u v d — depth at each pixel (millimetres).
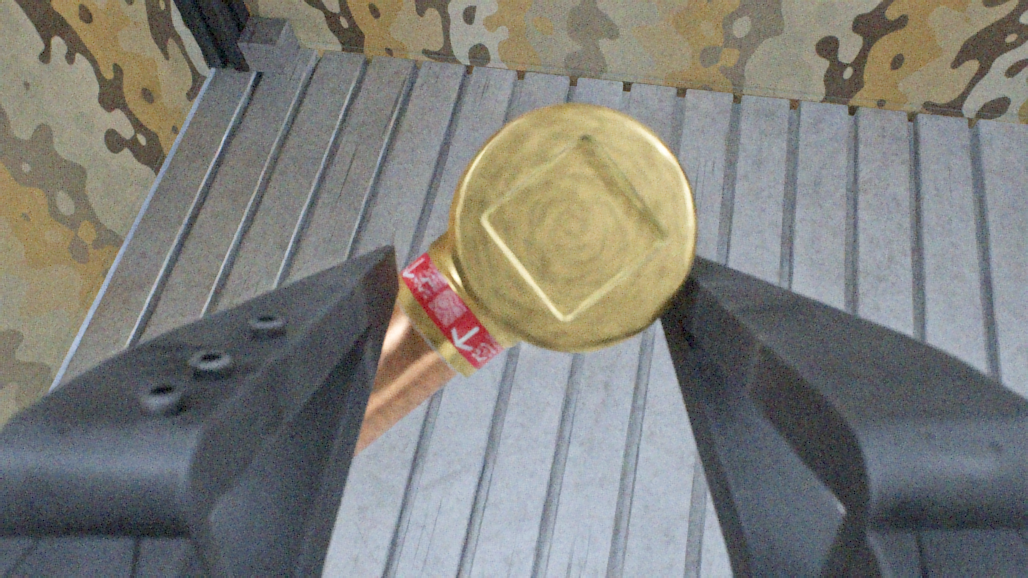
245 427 84
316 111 712
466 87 731
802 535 106
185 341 95
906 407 76
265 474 113
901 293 593
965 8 574
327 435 117
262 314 105
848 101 676
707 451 120
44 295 579
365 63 746
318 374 106
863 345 92
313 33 732
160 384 78
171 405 76
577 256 120
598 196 119
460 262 115
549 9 651
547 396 571
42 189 562
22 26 524
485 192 114
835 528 107
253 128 707
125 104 635
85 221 609
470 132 690
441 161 692
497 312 115
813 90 673
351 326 120
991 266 600
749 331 99
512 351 603
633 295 117
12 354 557
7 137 525
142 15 639
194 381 84
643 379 586
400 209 656
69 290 603
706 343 117
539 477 544
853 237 630
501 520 532
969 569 70
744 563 107
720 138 671
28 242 556
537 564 528
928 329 578
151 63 659
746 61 659
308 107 715
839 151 657
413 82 738
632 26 650
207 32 706
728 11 618
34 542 73
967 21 583
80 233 606
